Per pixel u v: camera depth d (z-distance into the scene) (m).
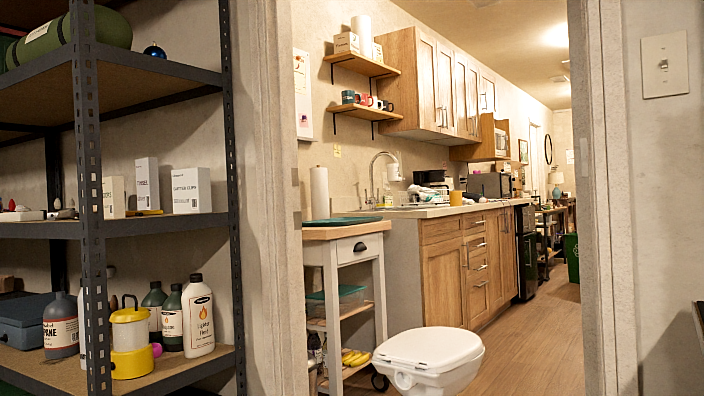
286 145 1.419
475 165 4.855
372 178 2.865
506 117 5.938
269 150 1.381
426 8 3.577
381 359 1.614
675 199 0.831
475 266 3.048
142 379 1.210
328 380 2.021
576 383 2.290
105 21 1.189
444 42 4.267
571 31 1.035
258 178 1.399
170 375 1.229
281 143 1.411
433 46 3.241
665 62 0.822
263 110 1.389
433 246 2.481
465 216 2.907
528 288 3.950
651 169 0.850
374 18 3.205
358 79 3.000
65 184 2.117
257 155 1.399
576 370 2.452
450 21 3.872
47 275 2.244
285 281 1.407
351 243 2.064
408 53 3.038
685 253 0.825
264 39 1.381
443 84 3.388
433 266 2.490
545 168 7.865
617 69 0.864
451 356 1.557
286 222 1.408
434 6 3.546
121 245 1.865
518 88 6.522
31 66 1.207
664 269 0.843
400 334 1.830
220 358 1.364
